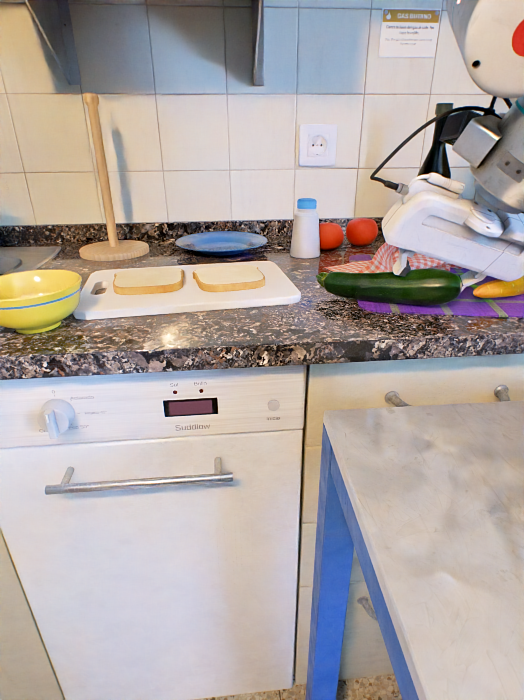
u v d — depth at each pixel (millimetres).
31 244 1001
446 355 540
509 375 611
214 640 796
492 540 329
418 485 382
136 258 878
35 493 611
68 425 538
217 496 645
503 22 355
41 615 722
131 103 922
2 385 530
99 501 628
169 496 637
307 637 834
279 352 516
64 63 858
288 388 571
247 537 689
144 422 572
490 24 358
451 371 599
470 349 540
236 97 936
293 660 851
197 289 657
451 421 467
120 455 596
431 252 544
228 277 671
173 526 663
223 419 582
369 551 335
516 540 329
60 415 530
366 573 352
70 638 755
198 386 556
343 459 413
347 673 902
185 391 558
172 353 503
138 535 664
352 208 1062
